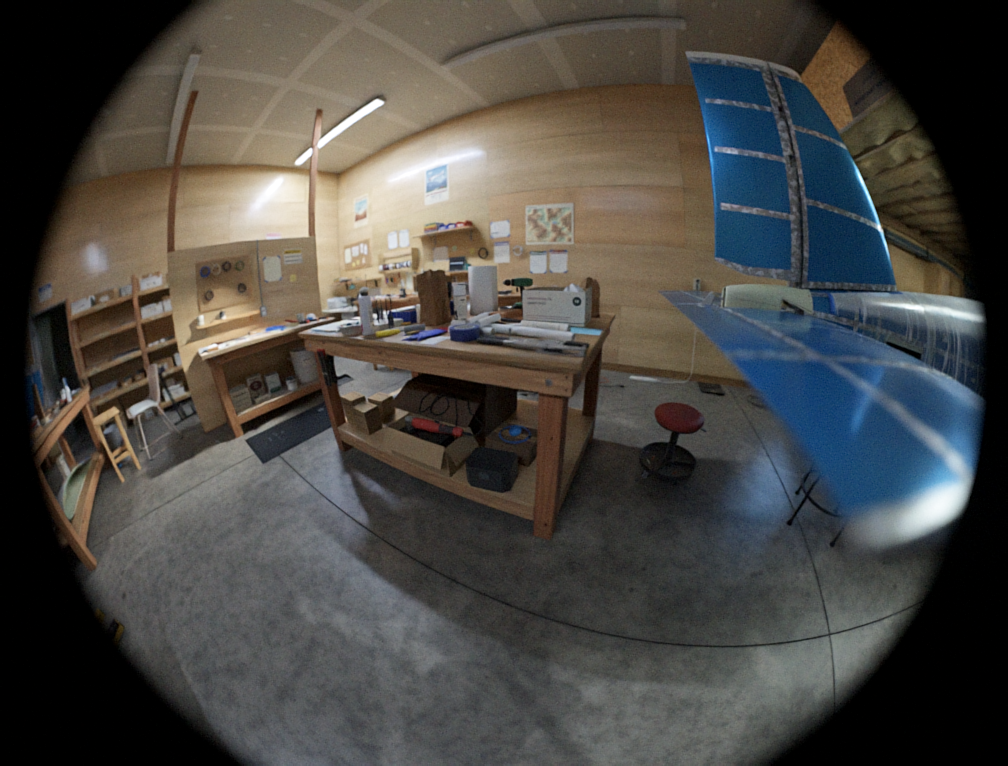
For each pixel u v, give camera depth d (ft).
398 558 3.488
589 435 5.903
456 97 8.642
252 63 2.870
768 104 1.693
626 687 1.544
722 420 6.777
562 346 2.962
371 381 10.632
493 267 5.518
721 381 9.161
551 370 2.934
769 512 3.383
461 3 3.332
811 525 2.665
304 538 3.499
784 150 1.893
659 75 5.880
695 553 3.152
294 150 9.771
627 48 4.853
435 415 5.146
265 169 10.102
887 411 0.348
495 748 0.994
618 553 3.490
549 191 10.038
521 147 9.817
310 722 0.806
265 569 2.670
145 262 5.390
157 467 3.739
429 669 1.904
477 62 6.320
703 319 2.172
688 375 9.757
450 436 4.898
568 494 4.879
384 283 15.061
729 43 2.861
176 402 7.783
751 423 6.369
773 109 1.686
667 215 8.417
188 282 4.965
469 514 4.480
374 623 2.388
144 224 4.716
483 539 3.955
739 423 6.482
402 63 5.778
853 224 1.606
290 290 8.663
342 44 3.948
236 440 5.917
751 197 2.477
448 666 1.971
